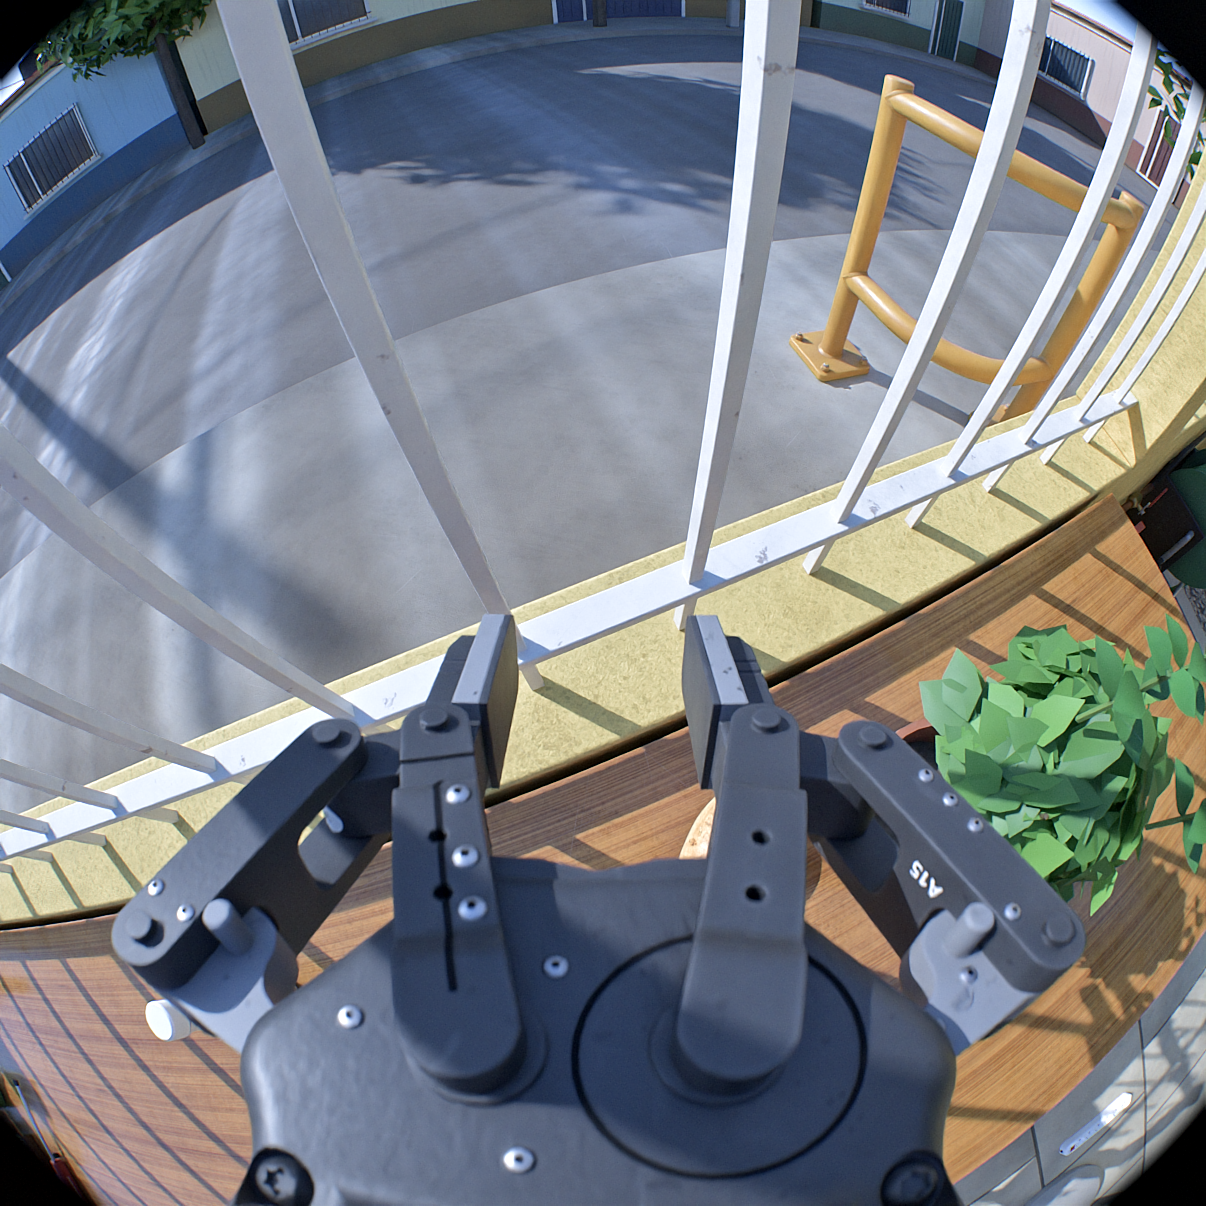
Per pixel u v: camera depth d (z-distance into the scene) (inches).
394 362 6.47
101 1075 11.27
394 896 2.26
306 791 3.06
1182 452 28.85
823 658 21.07
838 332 65.30
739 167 5.87
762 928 2.13
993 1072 11.63
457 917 2.20
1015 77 4.22
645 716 18.60
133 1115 10.58
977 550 20.50
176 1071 12.40
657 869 2.77
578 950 2.29
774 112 4.86
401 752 3.45
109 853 16.50
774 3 3.39
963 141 30.86
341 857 3.49
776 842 2.58
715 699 4.05
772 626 19.66
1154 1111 19.65
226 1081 12.61
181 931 2.00
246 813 2.83
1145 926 12.66
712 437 10.84
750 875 2.41
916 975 2.31
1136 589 19.19
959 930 2.20
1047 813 6.80
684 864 2.80
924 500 17.73
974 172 6.52
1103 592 19.28
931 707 9.80
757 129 5.10
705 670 4.38
